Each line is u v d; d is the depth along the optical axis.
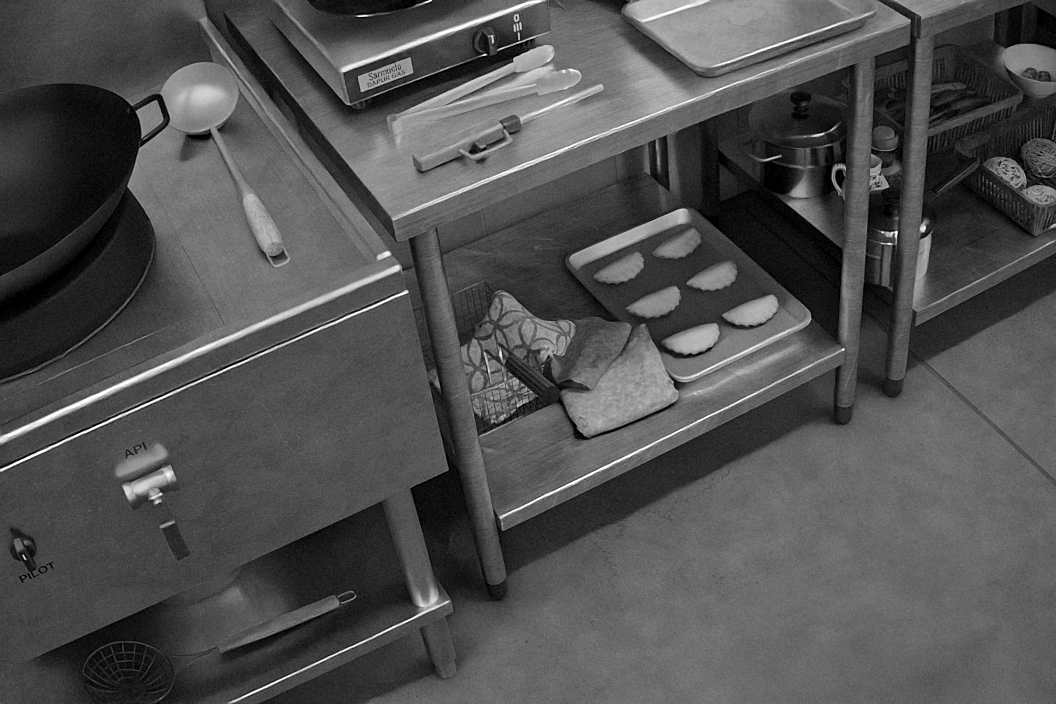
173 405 1.396
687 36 1.770
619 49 1.764
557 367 2.155
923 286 2.271
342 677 2.045
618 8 1.853
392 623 1.869
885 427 2.306
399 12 1.745
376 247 1.470
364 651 1.863
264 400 1.455
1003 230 2.361
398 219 1.541
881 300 2.553
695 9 1.826
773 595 2.070
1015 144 2.516
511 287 2.391
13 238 1.593
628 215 2.511
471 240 2.570
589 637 2.054
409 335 1.504
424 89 1.742
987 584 2.025
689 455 2.314
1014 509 2.129
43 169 1.628
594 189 2.646
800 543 2.140
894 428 2.301
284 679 1.816
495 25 1.718
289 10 1.796
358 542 1.989
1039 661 1.900
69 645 1.889
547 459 2.072
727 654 1.998
